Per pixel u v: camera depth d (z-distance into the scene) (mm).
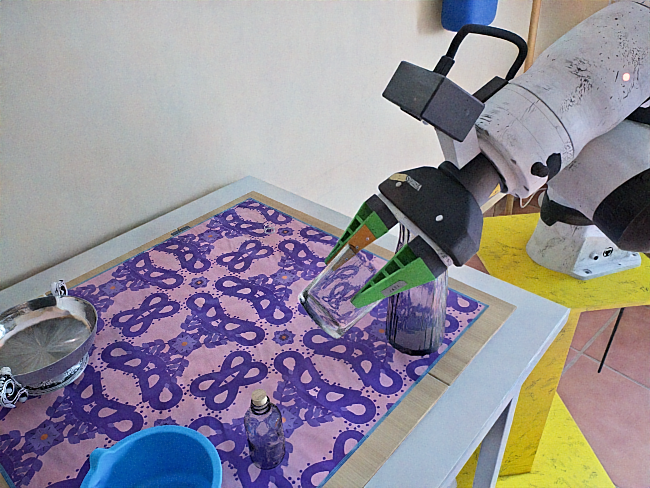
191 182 1122
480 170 420
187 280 846
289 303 790
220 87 1093
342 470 558
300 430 600
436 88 358
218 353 706
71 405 640
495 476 994
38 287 865
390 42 1483
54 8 805
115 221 1016
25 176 860
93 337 665
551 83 406
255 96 1174
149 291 825
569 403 1673
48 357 665
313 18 1225
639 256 1069
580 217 983
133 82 944
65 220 938
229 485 546
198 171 1126
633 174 435
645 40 397
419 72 382
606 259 1048
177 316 772
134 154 996
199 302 798
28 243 902
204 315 773
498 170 419
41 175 879
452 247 388
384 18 1425
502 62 2089
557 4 2308
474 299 785
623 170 440
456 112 371
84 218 965
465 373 682
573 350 1866
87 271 899
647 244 444
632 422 1607
